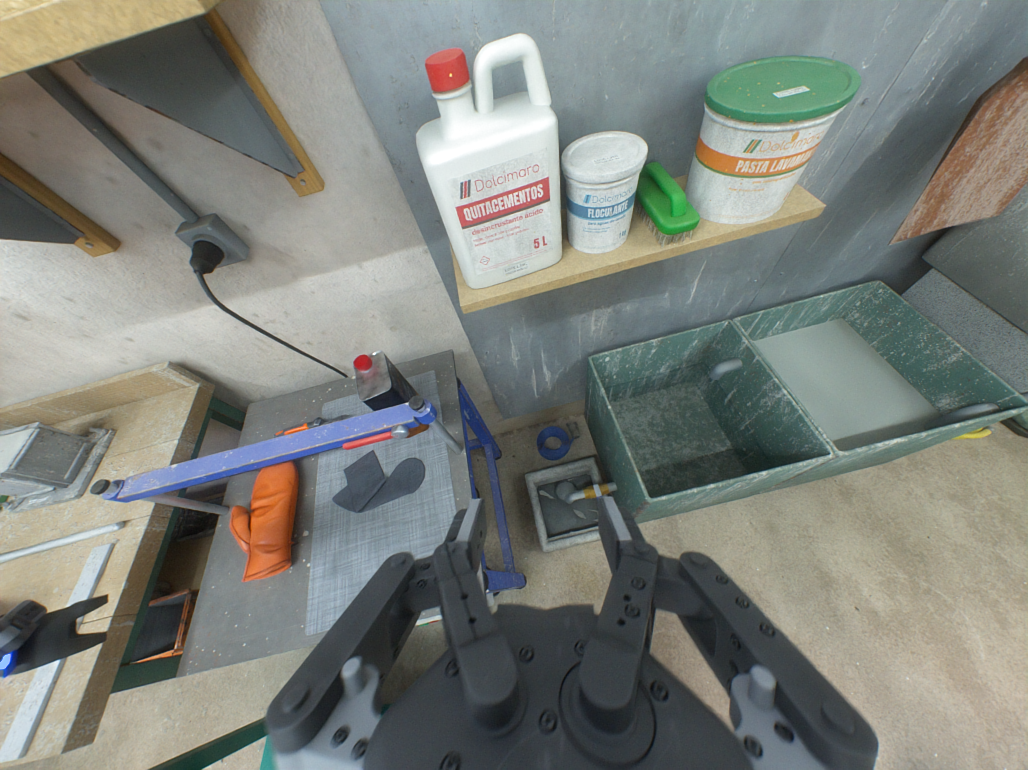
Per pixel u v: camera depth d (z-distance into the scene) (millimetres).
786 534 1173
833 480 1234
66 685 530
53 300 629
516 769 65
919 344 1000
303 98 465
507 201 469
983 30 559
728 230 565
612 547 139
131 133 460
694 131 602
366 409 831
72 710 510
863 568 1091
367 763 69
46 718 510
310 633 597
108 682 549
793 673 79
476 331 931
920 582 1050
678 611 117
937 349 961
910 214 702
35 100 417
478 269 552
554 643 91
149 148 476
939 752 875
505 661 78
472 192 447
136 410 827
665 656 1062
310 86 456
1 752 490
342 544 669
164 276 633
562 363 1156
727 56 518
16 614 290
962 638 973
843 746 65
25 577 641
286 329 797
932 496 1159
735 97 470
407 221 639
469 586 105
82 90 418
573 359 1149
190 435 783
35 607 320
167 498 639
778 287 1041
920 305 1051
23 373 752
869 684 957
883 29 530
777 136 453
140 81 287
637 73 514
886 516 1152
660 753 67
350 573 638
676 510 1109
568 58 482
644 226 606
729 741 68
